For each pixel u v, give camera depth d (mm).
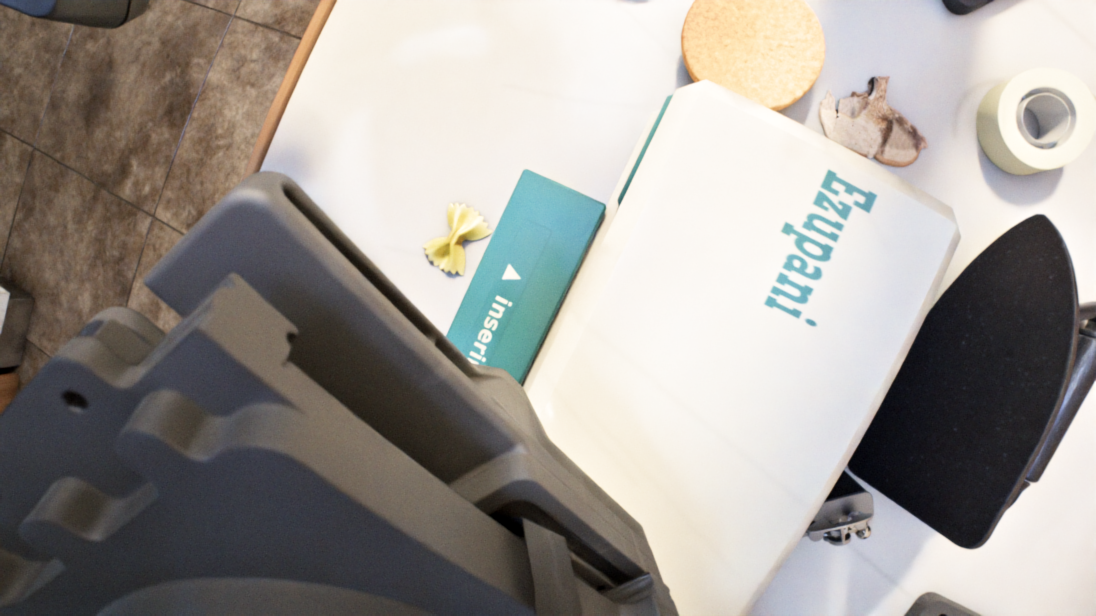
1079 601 254
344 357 65
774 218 185
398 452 56
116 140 1352
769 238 186
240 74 1273
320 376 66
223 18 1269
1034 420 181
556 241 242
